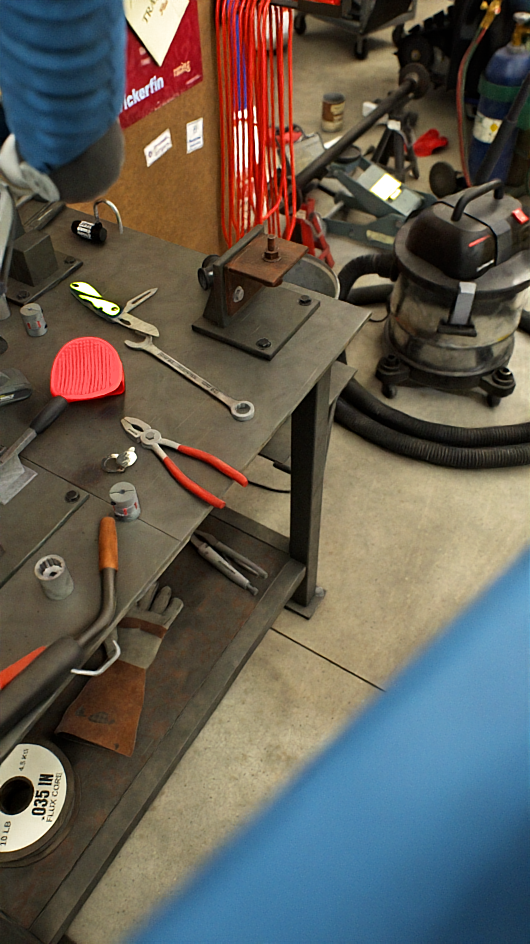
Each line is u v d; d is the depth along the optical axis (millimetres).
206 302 1098
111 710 1316
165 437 914
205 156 1882
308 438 1232
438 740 172
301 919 149
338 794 165
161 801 1424
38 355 1028
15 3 353
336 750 172
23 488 855
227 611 1470
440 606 1690
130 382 984
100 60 402
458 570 1754
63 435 922
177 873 1340
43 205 1306
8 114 466
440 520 1854
